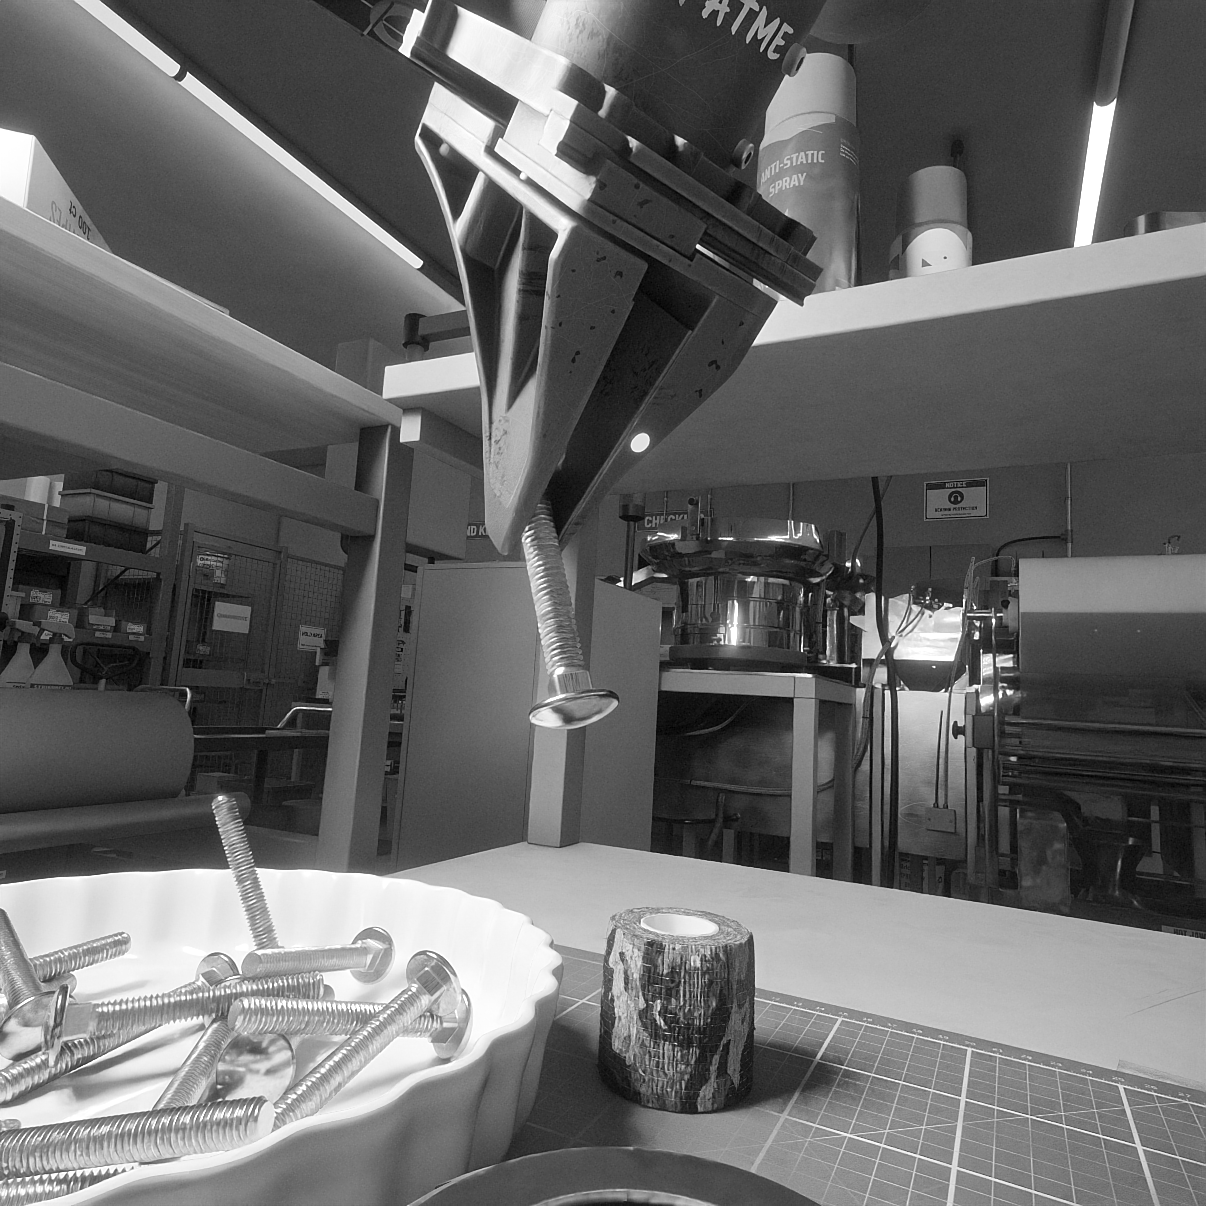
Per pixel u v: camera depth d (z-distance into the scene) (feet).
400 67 8.903
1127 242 1.264
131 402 2.090
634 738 6.440
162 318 1.593
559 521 0.705
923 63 8.462
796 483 18.089
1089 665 5.791
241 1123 0.594
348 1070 0.759
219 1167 0.474
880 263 12.085
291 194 11.282
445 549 6.577
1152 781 6.495
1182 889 6.732
